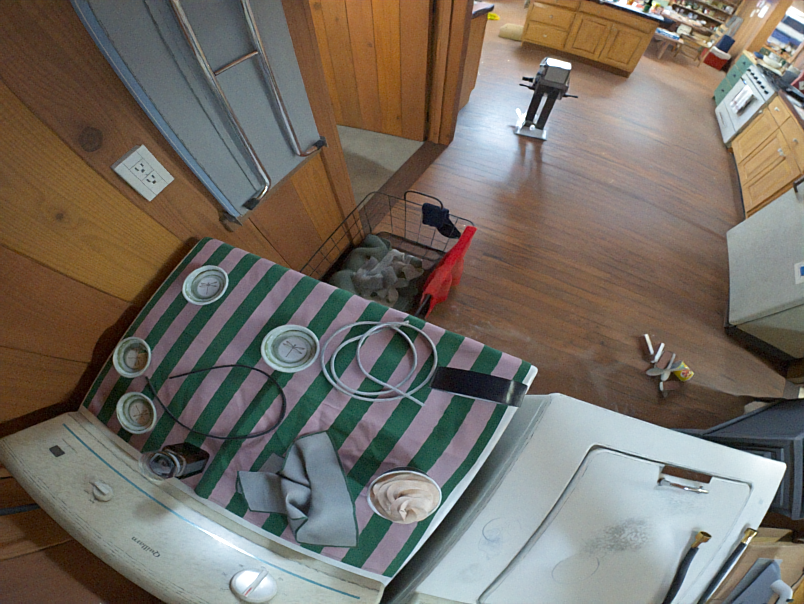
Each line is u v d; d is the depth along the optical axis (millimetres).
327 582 345
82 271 470
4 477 341
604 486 448
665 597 312
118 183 455
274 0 387
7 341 353
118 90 341
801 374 1233
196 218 685
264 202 876
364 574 386
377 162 1925
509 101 2251
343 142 2009
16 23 124
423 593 367
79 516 271
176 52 332
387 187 1838
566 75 1472
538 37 2545
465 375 422
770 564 306
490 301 1558
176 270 619
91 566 273
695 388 1357
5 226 295
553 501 445
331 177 1077
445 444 492
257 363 544
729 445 899
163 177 516
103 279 524
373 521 433
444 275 1228
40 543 243
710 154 2127
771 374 1359
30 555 197
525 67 2552
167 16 272
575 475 469
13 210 297
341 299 593
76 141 337
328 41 1364
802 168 1168
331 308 586
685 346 1453
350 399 522
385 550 408
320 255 1386
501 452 559
